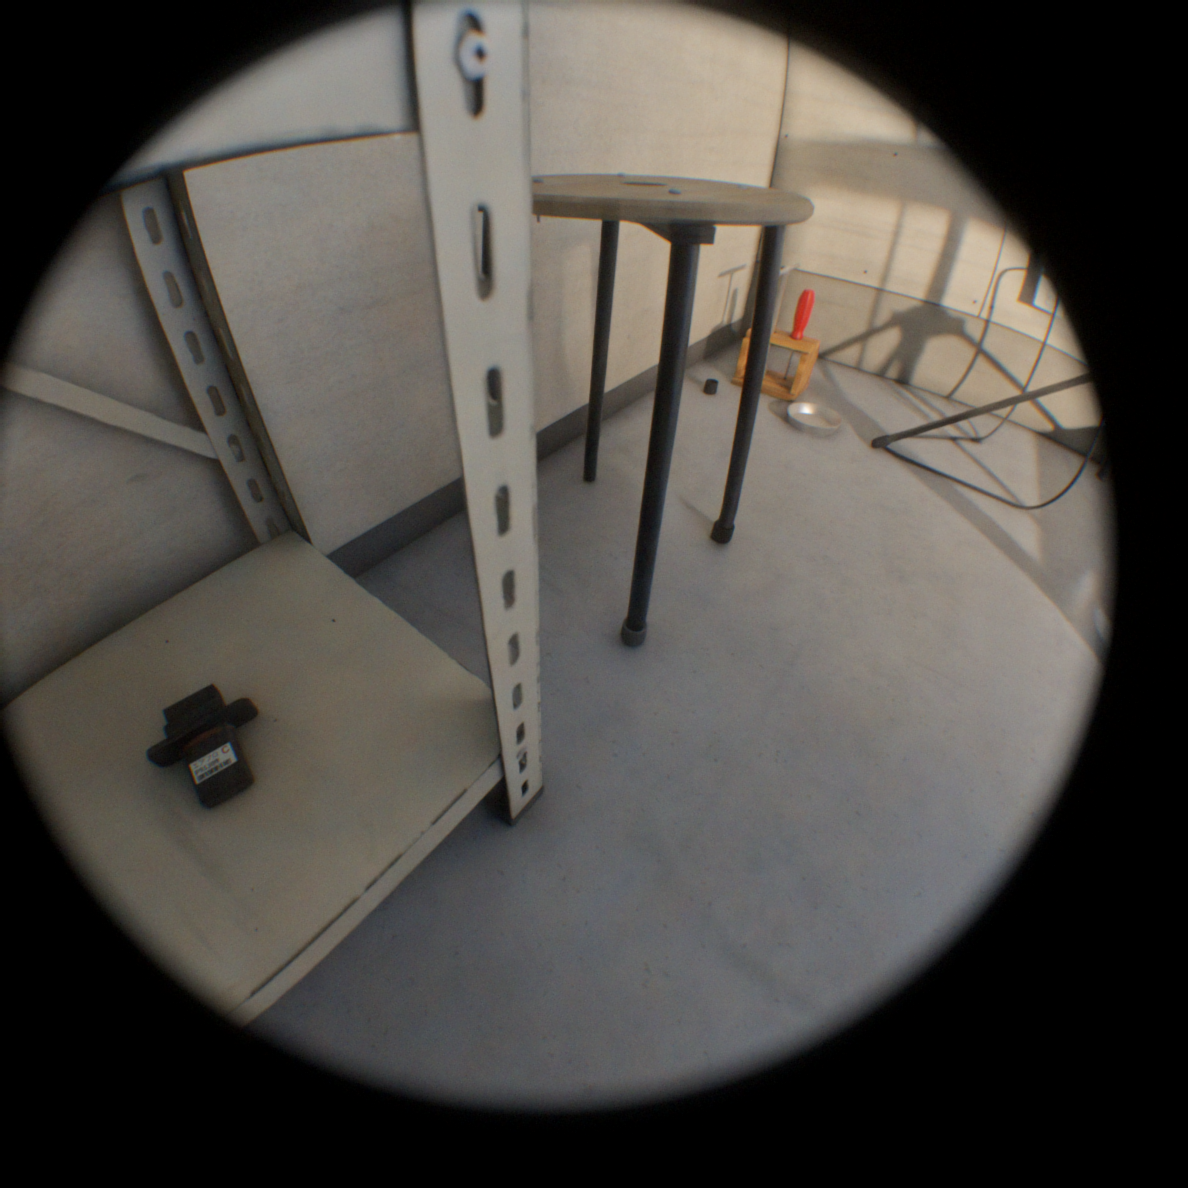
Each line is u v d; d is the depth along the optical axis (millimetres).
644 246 842
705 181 478
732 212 316
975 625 596
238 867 283
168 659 401
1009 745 468
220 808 310
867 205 1010
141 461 405
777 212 328
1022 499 808
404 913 380
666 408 405
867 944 347
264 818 307
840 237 1087
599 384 704
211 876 277
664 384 395
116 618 441
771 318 504
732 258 1134
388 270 509
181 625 429
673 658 571
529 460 209
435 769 336
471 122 119
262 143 89
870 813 431
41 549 363
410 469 663
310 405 512
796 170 1063
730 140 896
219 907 264
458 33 102
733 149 919
